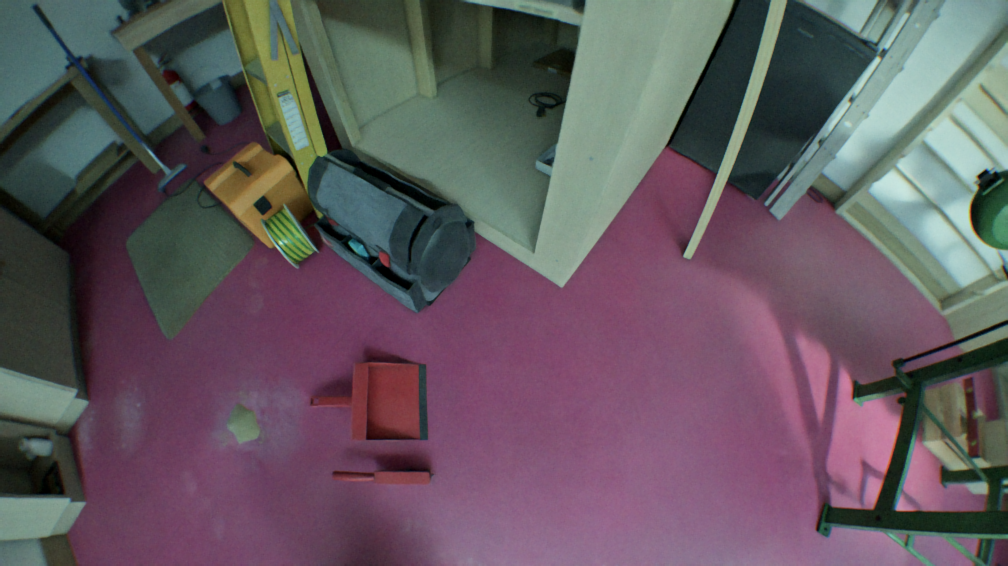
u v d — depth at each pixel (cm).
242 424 70.4
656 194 122.5
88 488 49.8
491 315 93.0
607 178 56.0
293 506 63.4
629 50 35.0
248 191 82.3
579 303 96.1
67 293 76.5
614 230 111.1
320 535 60.7
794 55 69.2
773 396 82.0
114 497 51.7
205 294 90.5
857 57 53.5
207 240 102.5
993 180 21.1
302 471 68.2
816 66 66.1
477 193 105.6
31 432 40.0
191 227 106.1
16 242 52.0
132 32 70.7
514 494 69.7
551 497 69.5
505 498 69.2
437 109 133.1
